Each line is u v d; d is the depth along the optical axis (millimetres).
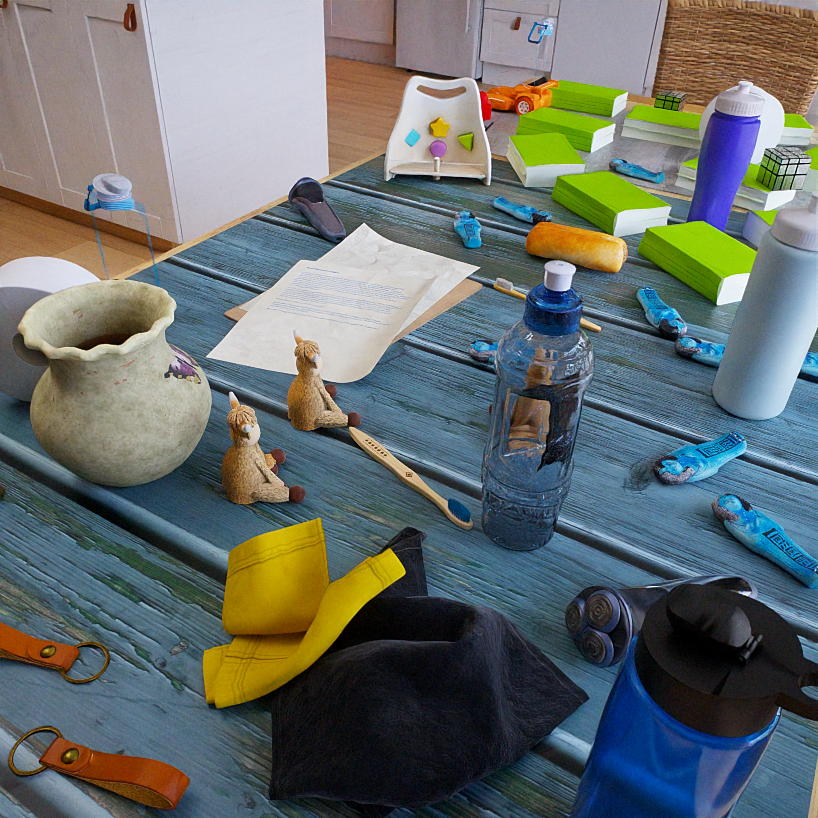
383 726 486
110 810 475
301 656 527
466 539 673
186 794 485
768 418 824
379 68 5315
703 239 1128
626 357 929
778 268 729
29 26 2499
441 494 720
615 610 546
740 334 791
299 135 3020
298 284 1046
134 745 510
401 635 554
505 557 658
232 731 520
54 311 666
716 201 1193
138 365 641
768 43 2083
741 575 650
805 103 2076
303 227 1216
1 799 478
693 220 1230
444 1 4790
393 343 938
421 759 478
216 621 593
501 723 504
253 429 662
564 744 521
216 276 1068
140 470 666
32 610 596
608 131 1601
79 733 515
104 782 486
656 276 1114
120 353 607
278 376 871
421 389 859
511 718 520
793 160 1272
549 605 617
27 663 558
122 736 515
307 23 2844
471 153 1410
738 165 1152
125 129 2510
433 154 1426
